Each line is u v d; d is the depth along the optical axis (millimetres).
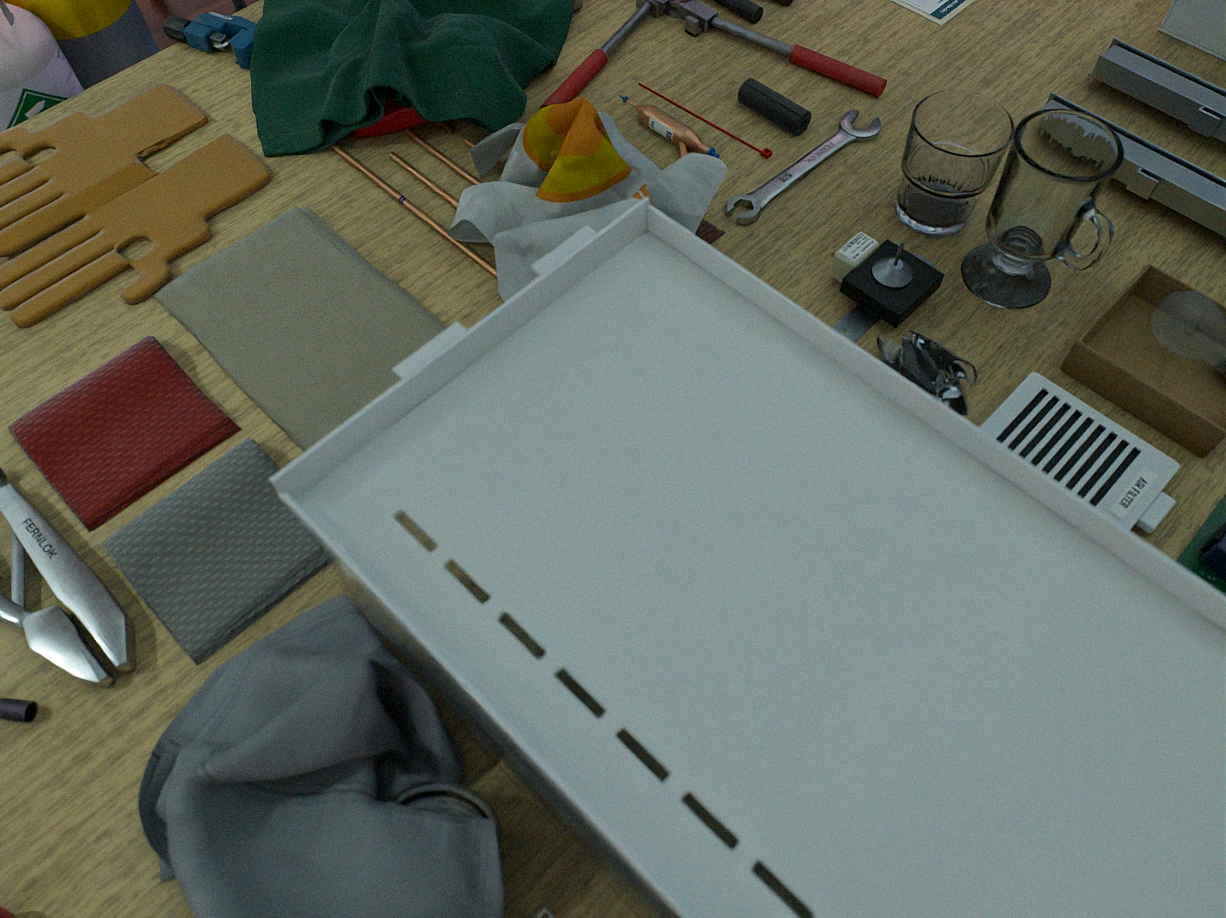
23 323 777
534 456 510
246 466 687
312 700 536
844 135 886
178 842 514
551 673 448
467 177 863
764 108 893
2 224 835
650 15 995
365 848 525
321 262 809
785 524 486
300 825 545
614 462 507
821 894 397
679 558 477
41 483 704
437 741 570
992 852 404
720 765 425
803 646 452
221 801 537
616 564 476
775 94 891
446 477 505
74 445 711
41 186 859
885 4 1001
